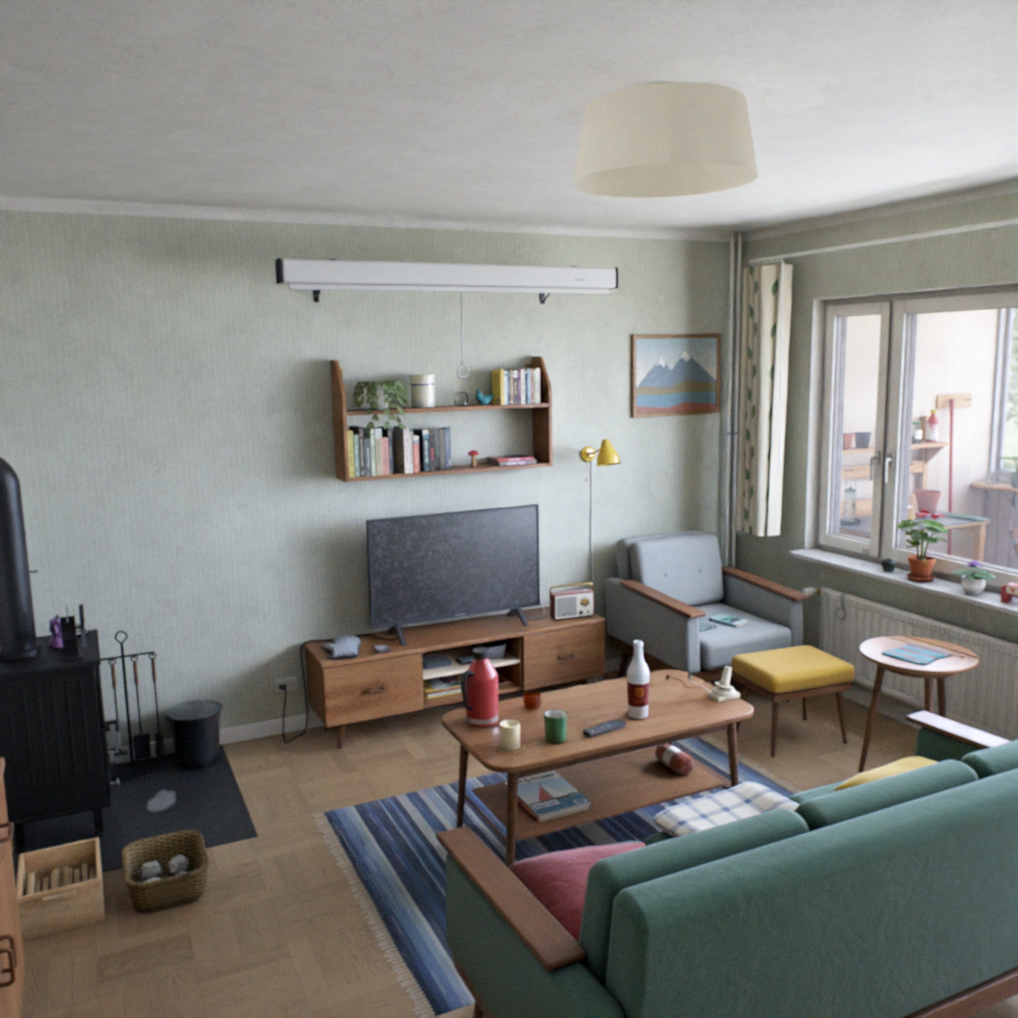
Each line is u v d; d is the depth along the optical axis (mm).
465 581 4633
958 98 2518
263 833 3575
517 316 4775
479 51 2058
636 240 5016
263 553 4378
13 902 2427
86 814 3746
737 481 5523
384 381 4336
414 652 4365
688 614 4399
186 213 4026
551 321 4862
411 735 4477
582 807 3278
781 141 2995
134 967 2796
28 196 3723
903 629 4375
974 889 2123
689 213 4502
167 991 2686
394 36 1952
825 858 1878
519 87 2339
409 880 3226
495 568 4696
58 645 3592
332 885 3212
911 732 4404
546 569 5057
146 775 4077
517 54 2083
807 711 4557
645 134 2181
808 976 1935
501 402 4637
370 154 3074
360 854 3403
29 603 3492
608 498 5166
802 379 4957
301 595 4486
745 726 4511
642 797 3372
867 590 4667
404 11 1812
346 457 4292
